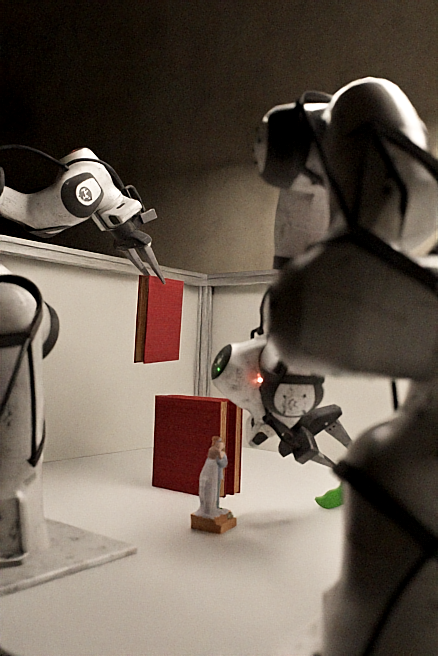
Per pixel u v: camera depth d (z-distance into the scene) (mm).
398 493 480
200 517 1060
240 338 2079
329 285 483
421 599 466
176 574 848
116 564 881
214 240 2247
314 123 708
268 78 2138
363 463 502
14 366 844
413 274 488
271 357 995
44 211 1290
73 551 898
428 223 577
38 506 900
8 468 865
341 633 469
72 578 822
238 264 2175
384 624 441
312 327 481
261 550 964
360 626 463
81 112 2750
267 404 973
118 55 2619
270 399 959
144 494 1319
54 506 1195
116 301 1860
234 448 1337
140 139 2511
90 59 2731
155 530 1054
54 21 2906
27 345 803
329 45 1998
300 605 756
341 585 509
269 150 733
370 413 1771
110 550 907
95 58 2710
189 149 2345
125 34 2599
